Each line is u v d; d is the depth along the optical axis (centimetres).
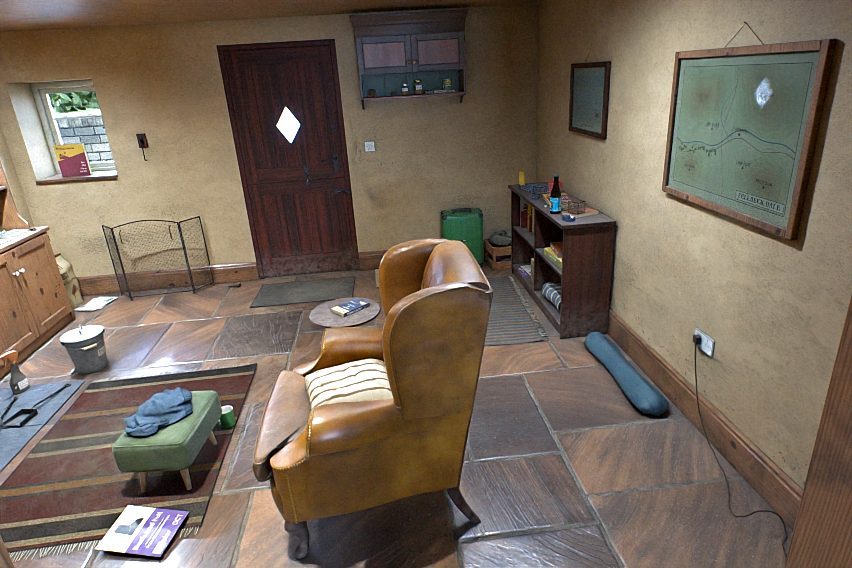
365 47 422.2
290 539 215.9
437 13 417.7
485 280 188.5
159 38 426.4
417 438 199.4
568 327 358.0
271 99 452.1
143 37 425.0
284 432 204.7
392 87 457.3
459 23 424.1
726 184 226.4
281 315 424.7
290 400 225.5
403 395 188.3
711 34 229.2
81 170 461.8
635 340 323.0
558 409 287.0
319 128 464.5
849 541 72.0
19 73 424.6
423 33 423.9
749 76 206.9
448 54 430.6
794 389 200.5
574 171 401.7
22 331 376.1
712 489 227.6
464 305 181.7
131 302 470.3
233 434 283.1
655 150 283.5
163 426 238.2
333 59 445.6
